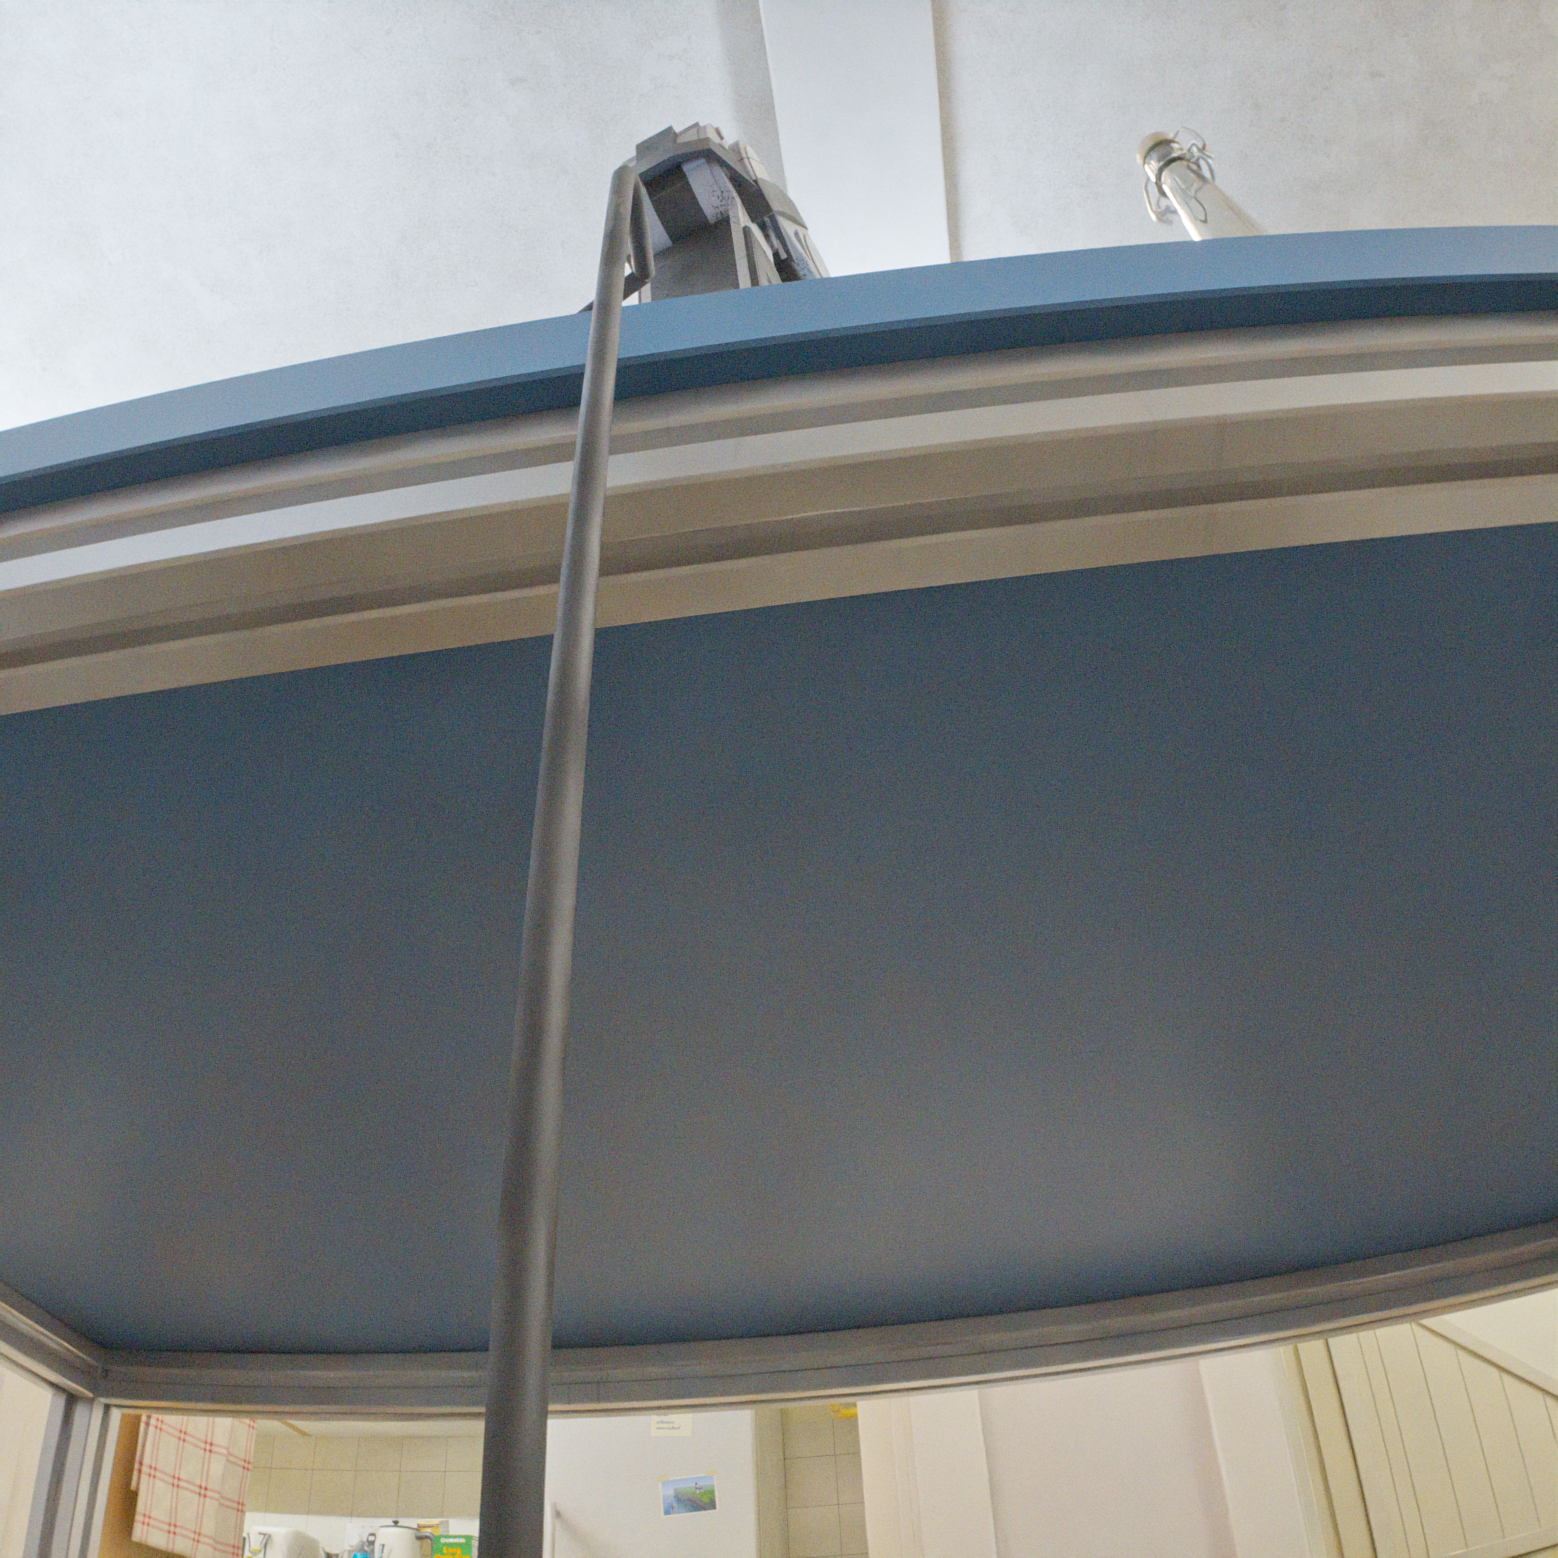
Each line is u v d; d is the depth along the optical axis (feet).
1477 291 0.963
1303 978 1.730
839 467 0.933
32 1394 3.793
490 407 1.038
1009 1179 2.172
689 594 1.018
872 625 1.228
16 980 1.647
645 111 5.856
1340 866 1.540
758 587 1.015
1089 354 0.986
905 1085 1.899
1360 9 5.409
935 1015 1.753
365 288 6.480
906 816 1.437
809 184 5.574
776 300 1.047
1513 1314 8.534
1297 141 5.954
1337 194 6.163
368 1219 2.233
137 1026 1.734
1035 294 0.999
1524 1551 7.280
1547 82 5.591
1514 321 0.958
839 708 1.309
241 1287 2.515
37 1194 2.185
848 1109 1.949
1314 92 5.752
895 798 1.414
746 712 1.309
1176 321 0.992
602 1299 2.553
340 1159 2.047
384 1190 2.138
